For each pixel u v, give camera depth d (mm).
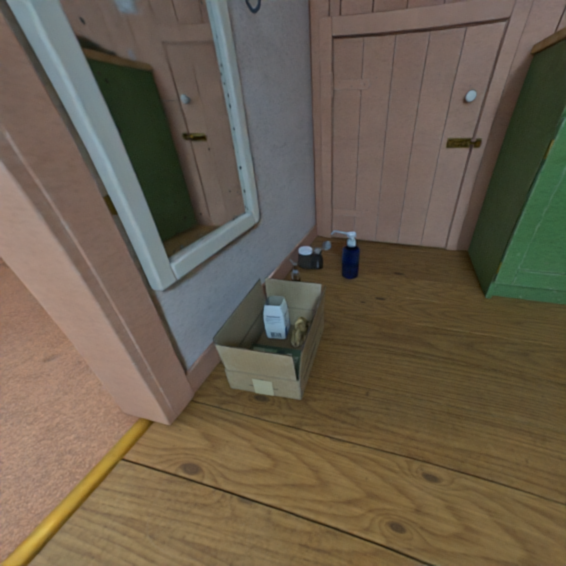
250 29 738
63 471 561
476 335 876
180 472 550
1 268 1252
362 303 1025
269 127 896
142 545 466
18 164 335
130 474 550
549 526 484
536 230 866
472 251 1311
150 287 537
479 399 682
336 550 453
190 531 476
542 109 833
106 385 594
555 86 786
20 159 336
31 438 618
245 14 713
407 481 533
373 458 568
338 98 1180
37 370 772
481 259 1159
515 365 772
